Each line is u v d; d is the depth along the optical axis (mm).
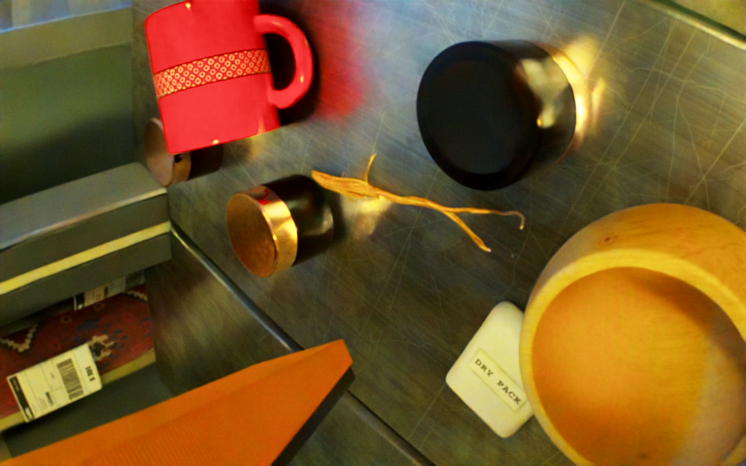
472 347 295
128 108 813
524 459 313
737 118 174
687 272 138
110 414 857
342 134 340
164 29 309
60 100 714
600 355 220
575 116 211
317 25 325
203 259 555
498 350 281
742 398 169
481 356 291
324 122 349
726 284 131
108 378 848
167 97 324
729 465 139
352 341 402
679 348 207
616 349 220
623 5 193
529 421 301
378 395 401
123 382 921
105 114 786
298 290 433
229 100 322
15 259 448
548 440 294
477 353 292
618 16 197
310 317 433
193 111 320
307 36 334
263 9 357
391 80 298
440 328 332
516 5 229
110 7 647
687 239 143
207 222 514
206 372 653
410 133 301
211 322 585
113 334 823
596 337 221
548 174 247
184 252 579
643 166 211
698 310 199
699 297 198
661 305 211
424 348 348
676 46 183
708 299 194
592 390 215
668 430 193
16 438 759
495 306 282
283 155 391
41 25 561
